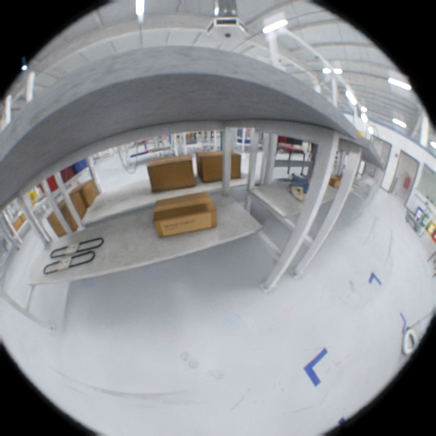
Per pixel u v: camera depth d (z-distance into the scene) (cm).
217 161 113.3
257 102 14.8
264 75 7.0
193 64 5.5
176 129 56.5
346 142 27.1
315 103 9.8
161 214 58.4
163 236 60.8
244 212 75.2
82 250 51.5
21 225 81.4
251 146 80.2
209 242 58.3
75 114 5.9
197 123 58.0
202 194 71.8
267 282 63.5
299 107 12.1
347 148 27.8
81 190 102.4
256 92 10.1
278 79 7.4
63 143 13.5
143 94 8.6
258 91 9.7
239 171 125.7
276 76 7.2
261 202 89.4
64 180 73.3
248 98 13.2
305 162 154.1
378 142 300.9
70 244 54.9
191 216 58.4
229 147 71.4
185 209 60.8
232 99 14.5
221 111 27.4
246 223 67.6
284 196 90.6
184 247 56.3
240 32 98.1
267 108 18.2
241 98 13.6
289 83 7.8
